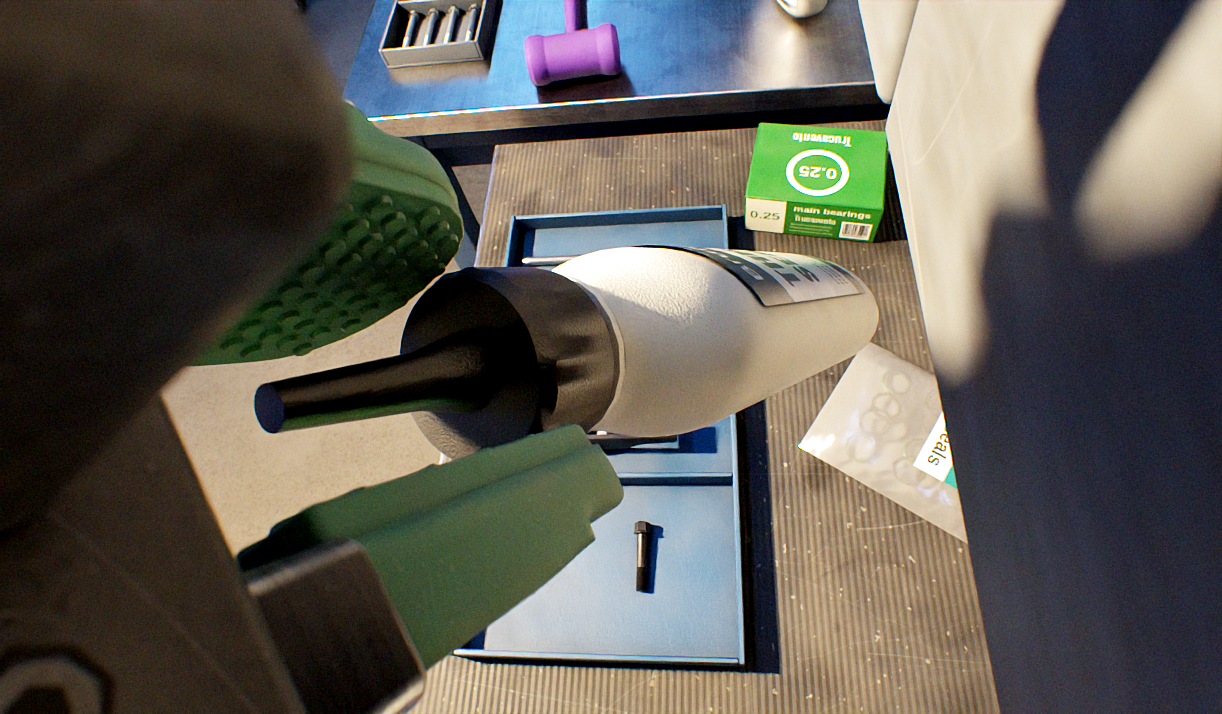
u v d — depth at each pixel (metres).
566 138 0.818
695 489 0.508
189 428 1.663
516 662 0.469
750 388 0.130
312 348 0.099
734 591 0.470
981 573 0.067
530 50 0.709
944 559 0.466
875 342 0.552
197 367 1.750
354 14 2.417
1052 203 0.052
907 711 0.425
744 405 0.137
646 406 0.118
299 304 0.085
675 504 0.505
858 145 0.594
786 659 0.449
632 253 0.132
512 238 0.626
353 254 0.082
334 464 1.566
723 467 0.514
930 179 0.080
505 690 0.461
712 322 0.121
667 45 0.758
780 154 0.600
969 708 0.422
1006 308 0.060
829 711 0.431
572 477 0.070
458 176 1.958
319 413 0.075
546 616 0.478
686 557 0.485
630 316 0.114
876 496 0.493
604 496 0.075
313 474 1.560
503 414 0.096
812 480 0.504
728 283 0.131
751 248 0.611
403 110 0.762
